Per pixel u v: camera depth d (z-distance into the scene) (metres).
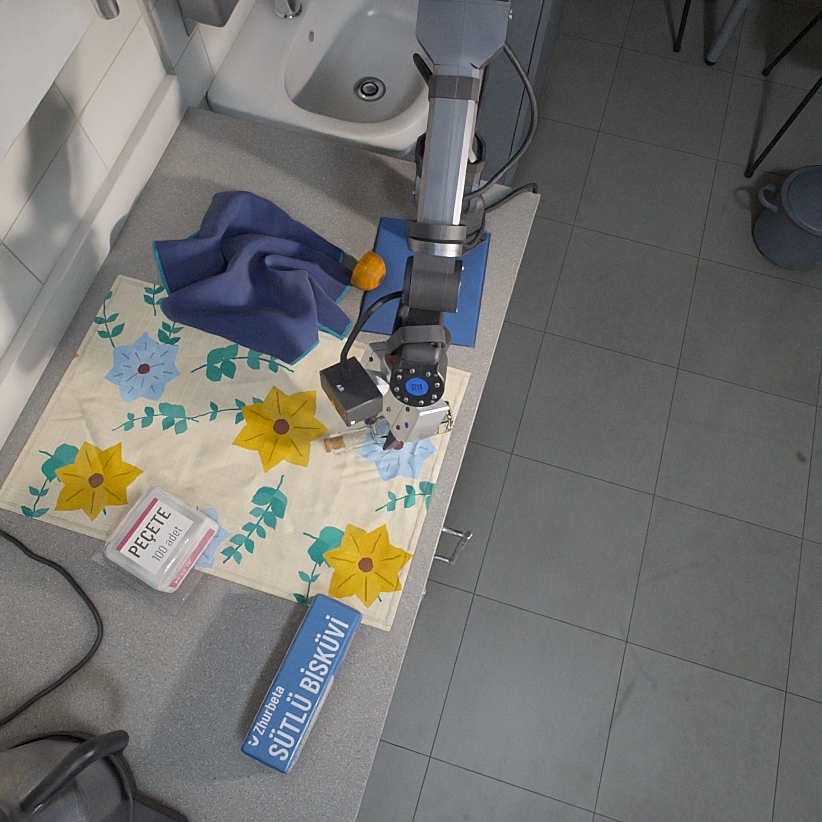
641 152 2.179
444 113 0.606
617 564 1.721
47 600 0.805
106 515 0.840
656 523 1.759
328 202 1.008
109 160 0.943
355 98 1.321
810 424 1.857
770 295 1.998
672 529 1.753
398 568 0.820
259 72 1.161
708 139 2.200
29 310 0.873
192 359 0.915
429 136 0.617
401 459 0.868
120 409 0.889
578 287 2.003
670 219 2.090
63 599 0.806
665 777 1.553
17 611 0.801
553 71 2.296
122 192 0.965
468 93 0.595
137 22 0.916
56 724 0.758
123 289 0.952
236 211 0.963
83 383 0.902
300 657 0.741
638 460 1.818
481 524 1.754
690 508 1.773
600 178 2.142
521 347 1.933
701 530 1.753
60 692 0.770
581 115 2.230
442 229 0.636
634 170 2.154
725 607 1.686
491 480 1.795
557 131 2.206
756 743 1.579
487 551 1.730
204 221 0.966
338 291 0.945
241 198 0.964
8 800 0.582
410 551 0.827
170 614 0.801
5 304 0.827
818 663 1.642
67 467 0.861
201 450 0.870
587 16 2.387
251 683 0.775
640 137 2.200
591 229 2.075
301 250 0.960
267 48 1.180
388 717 1.593
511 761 1.562
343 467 0.864
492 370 1.907
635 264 2.032
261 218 0.989
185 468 0.862
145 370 0.909
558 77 2.287
